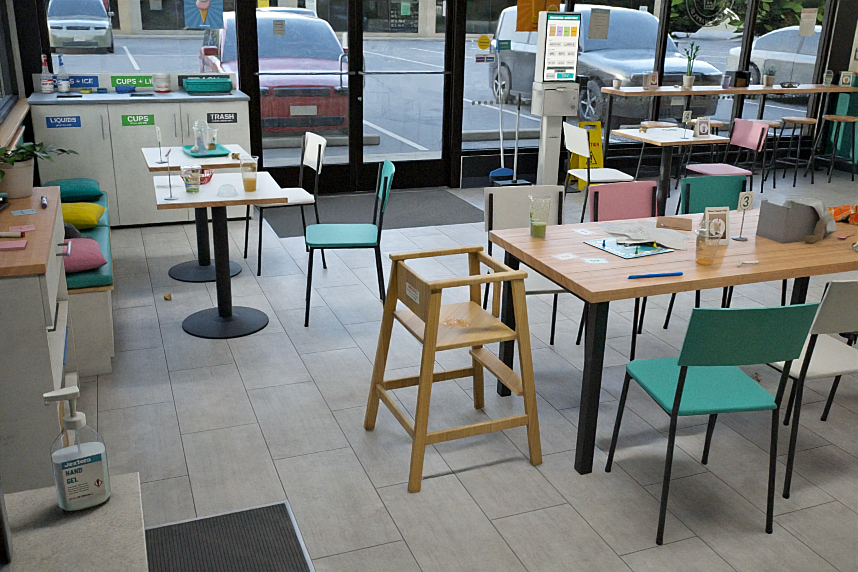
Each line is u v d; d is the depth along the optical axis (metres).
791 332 2.405
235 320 4.245
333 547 2.541
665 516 2.573
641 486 2.907
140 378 3.638
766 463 3.076
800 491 2.901
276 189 4.011
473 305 3.147
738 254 3.122
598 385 2.860
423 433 2.792
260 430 3.222
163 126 5.837
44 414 2.446
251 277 5.003
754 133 6.310
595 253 3.089
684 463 3.062
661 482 2.935
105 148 5.741
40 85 5.970
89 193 4.786
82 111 5.612
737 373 2.761
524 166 7.766
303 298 4.671
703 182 4.171
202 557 2.481
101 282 3.547
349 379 3.679
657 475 2.979
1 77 5.677
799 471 3.028
